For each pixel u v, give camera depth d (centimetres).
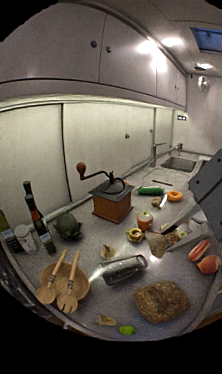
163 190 96.7
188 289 32.6
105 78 55.0
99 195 67.6
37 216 39.8
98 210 72.9
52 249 44.4
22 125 47.4
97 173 65.0
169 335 10.5
